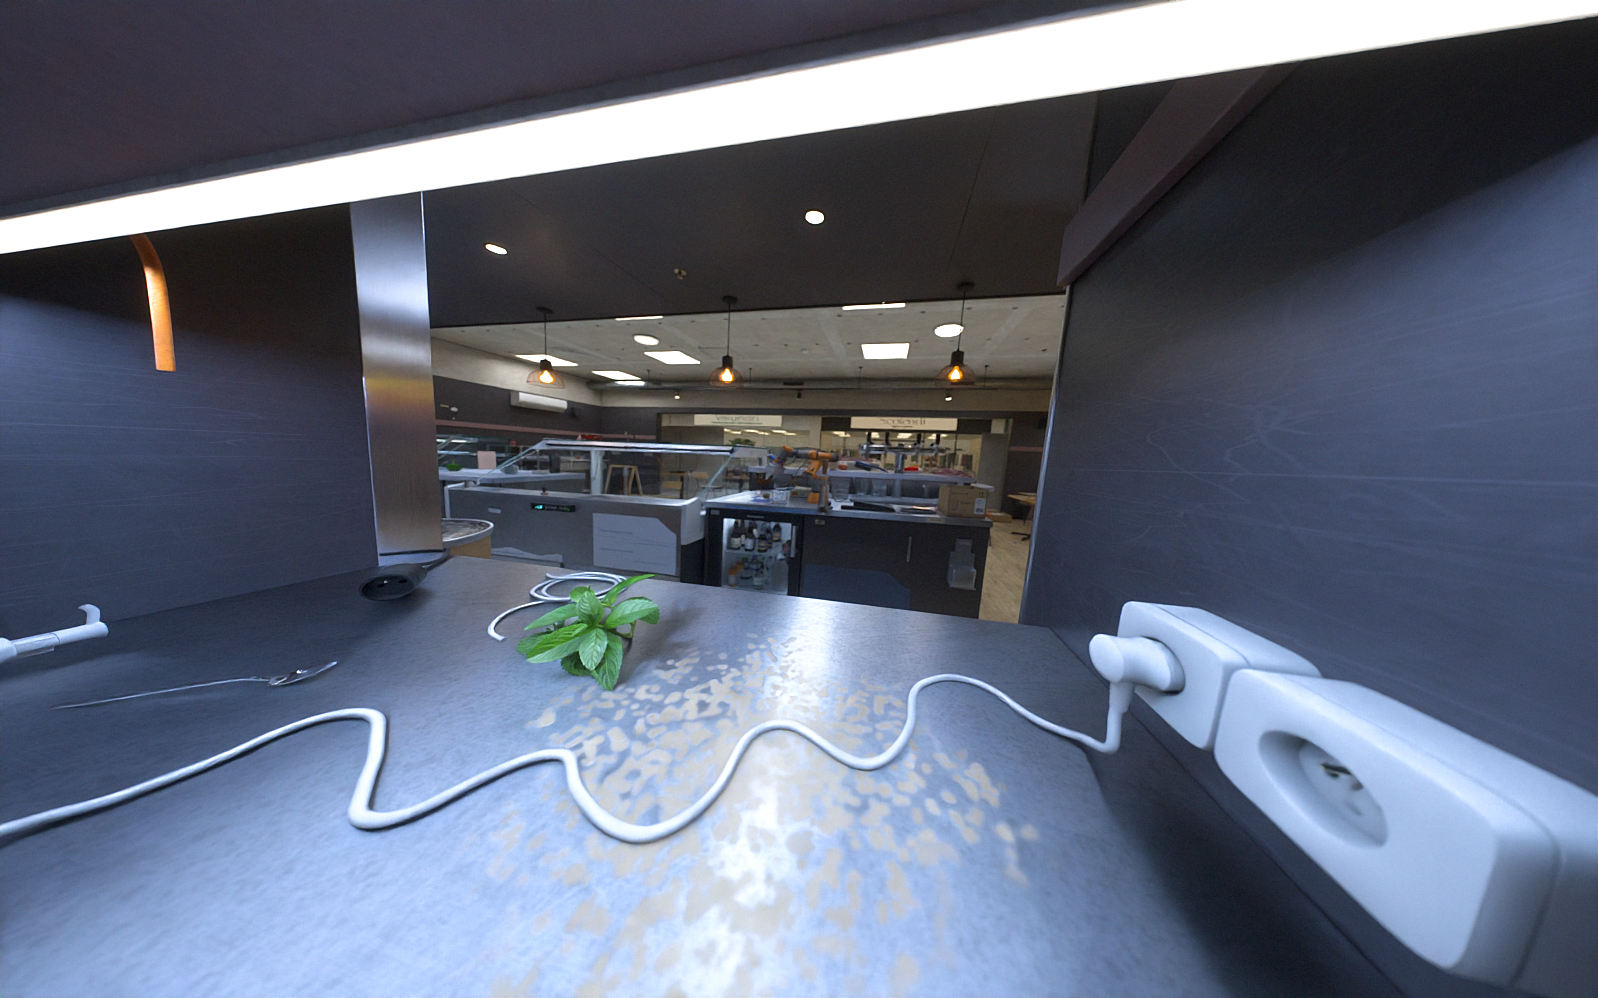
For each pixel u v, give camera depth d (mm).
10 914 142
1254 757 158
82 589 347
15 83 127
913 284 1815
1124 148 370
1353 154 175
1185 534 252
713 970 135
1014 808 203
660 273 1805
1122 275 353
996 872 171
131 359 359
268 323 435
